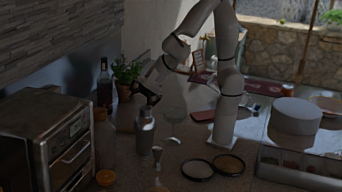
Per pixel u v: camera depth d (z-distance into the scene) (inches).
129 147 60.98
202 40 161.53
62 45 58.63
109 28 72.72
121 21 77.12
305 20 194.19
